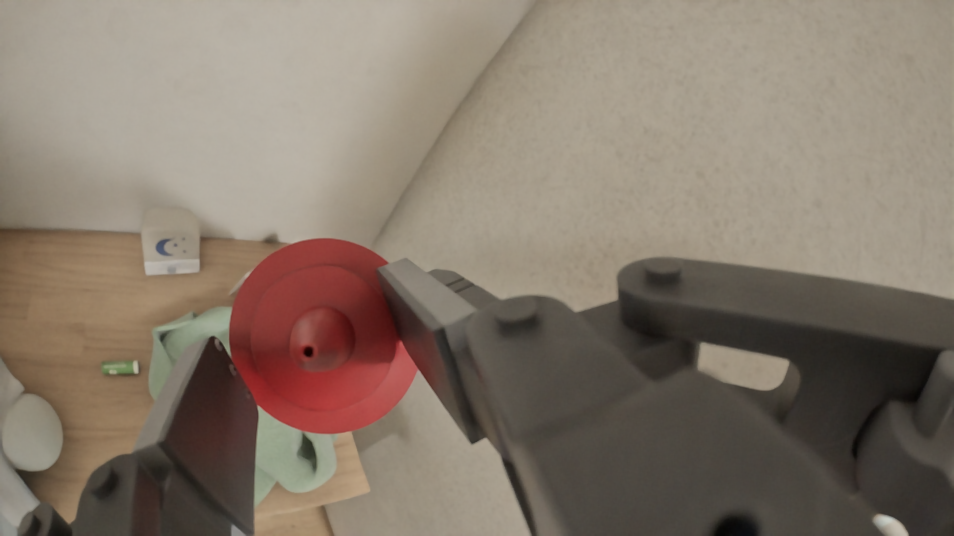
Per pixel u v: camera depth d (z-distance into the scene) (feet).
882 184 0.357
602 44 0.927
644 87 0.836
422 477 1.610
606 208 0.950
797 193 0.543
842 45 0.358
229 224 1.474
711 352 0.708
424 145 1.604
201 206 1.313
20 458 0.318
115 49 0.598
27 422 0.381
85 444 0.623
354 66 1.138
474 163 1.387
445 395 0.174
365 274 0.272
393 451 1.830
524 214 1.185
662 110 0.802
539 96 1.133
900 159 0.302
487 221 1.322
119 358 0.885
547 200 1.112
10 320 0.554
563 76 1.052
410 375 0.274
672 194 0.797
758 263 0.627
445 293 0.169
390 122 1.422
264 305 0.216
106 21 0.498
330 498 1.088
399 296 0.185
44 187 0.722
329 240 0.265
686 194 0.768
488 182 1.323
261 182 1.381
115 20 0.521
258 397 0.231
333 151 1.425
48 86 0.482
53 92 0.516
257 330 0.212
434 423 1.540
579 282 1.016
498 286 1.270
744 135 0.634
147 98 0.815
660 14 0.758
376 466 1.999
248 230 1.561
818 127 0.476
